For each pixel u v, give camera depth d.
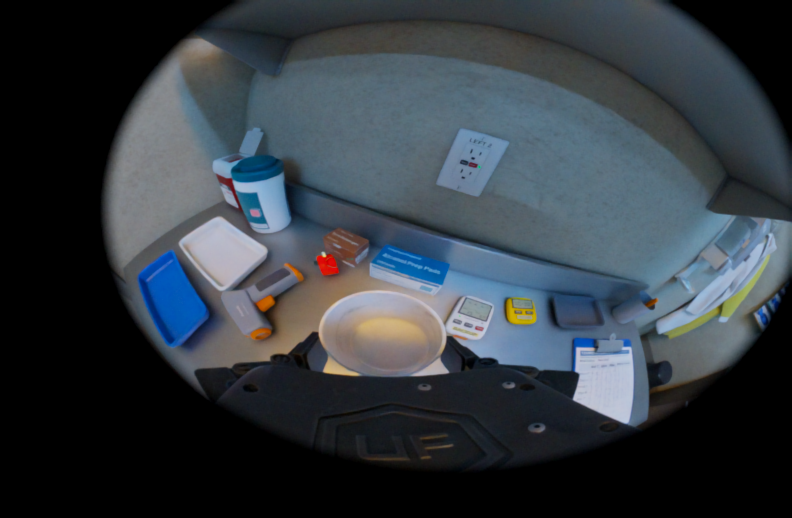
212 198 0.265
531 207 0.287
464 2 0.069
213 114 0.156
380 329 0.143
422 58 0.176
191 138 0.131
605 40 0.071
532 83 0.177
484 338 0.233
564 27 0.079
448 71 0.186
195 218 0.194
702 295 0.319
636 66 0.089
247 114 0.256
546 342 0.234
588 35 0.076
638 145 0.185
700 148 0.134
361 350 0.113
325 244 0.289
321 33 0.132
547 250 0.333
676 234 0.243
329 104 0.236
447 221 0.334
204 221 0.208
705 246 0.227
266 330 0.114
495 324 0.266
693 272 0.286
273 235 0.290
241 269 0.187
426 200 0.316
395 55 0.174
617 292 0.344
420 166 0.282
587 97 0.169
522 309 0.295
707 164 0.141
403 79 0.201
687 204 0.201
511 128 0.223
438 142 0.254
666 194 0.210
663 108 0.131
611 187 0.237
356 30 0.137
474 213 0.314
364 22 0.121
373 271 0.287
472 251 0.327
